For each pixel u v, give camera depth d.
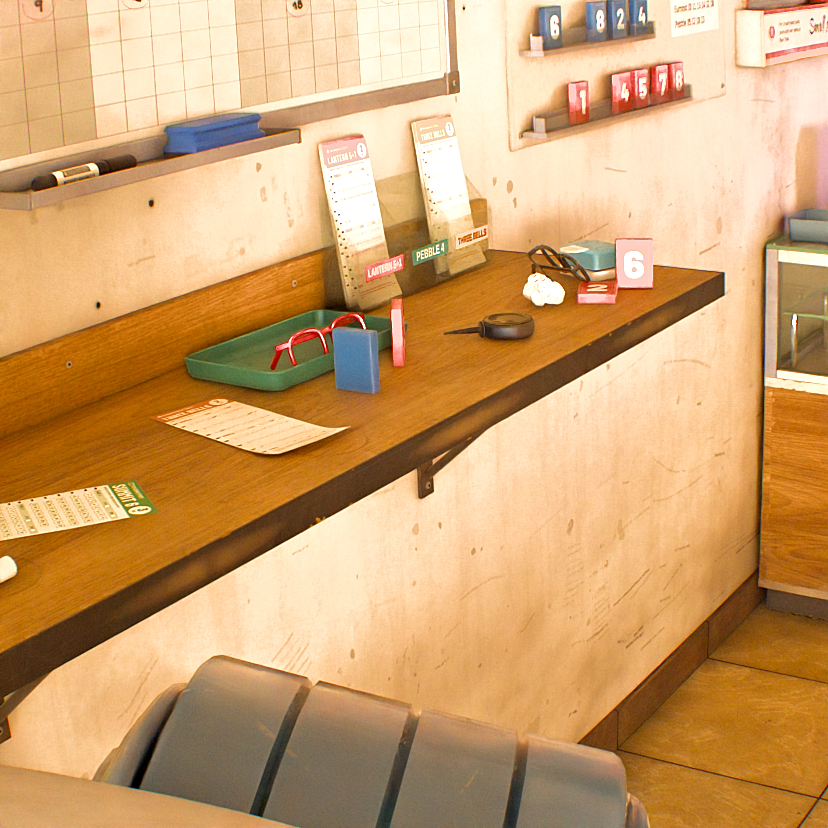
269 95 1.634
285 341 1.643
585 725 2.575
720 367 2.861
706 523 2.908
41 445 1.357
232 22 1.566
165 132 1.488
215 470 1.272
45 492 1.240
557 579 2.404
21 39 1.329
